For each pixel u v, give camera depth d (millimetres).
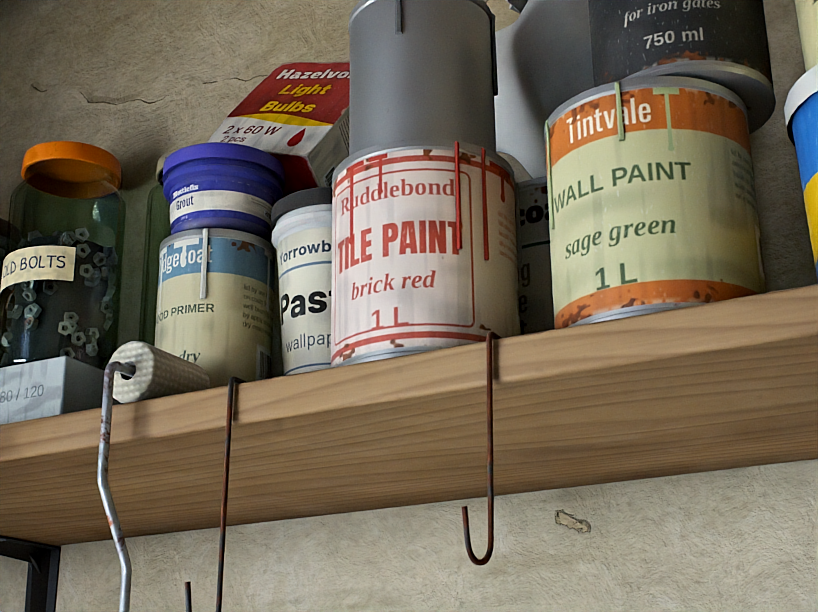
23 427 791
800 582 799
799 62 903
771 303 591
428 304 696
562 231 679
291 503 927
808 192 640
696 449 784
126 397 759
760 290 655
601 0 721
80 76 1255
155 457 788
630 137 662
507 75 896
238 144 886
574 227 669
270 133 946
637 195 650
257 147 936
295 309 820
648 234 642
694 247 638
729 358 611
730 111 679
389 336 694
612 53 702
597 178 664
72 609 1064
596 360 624
